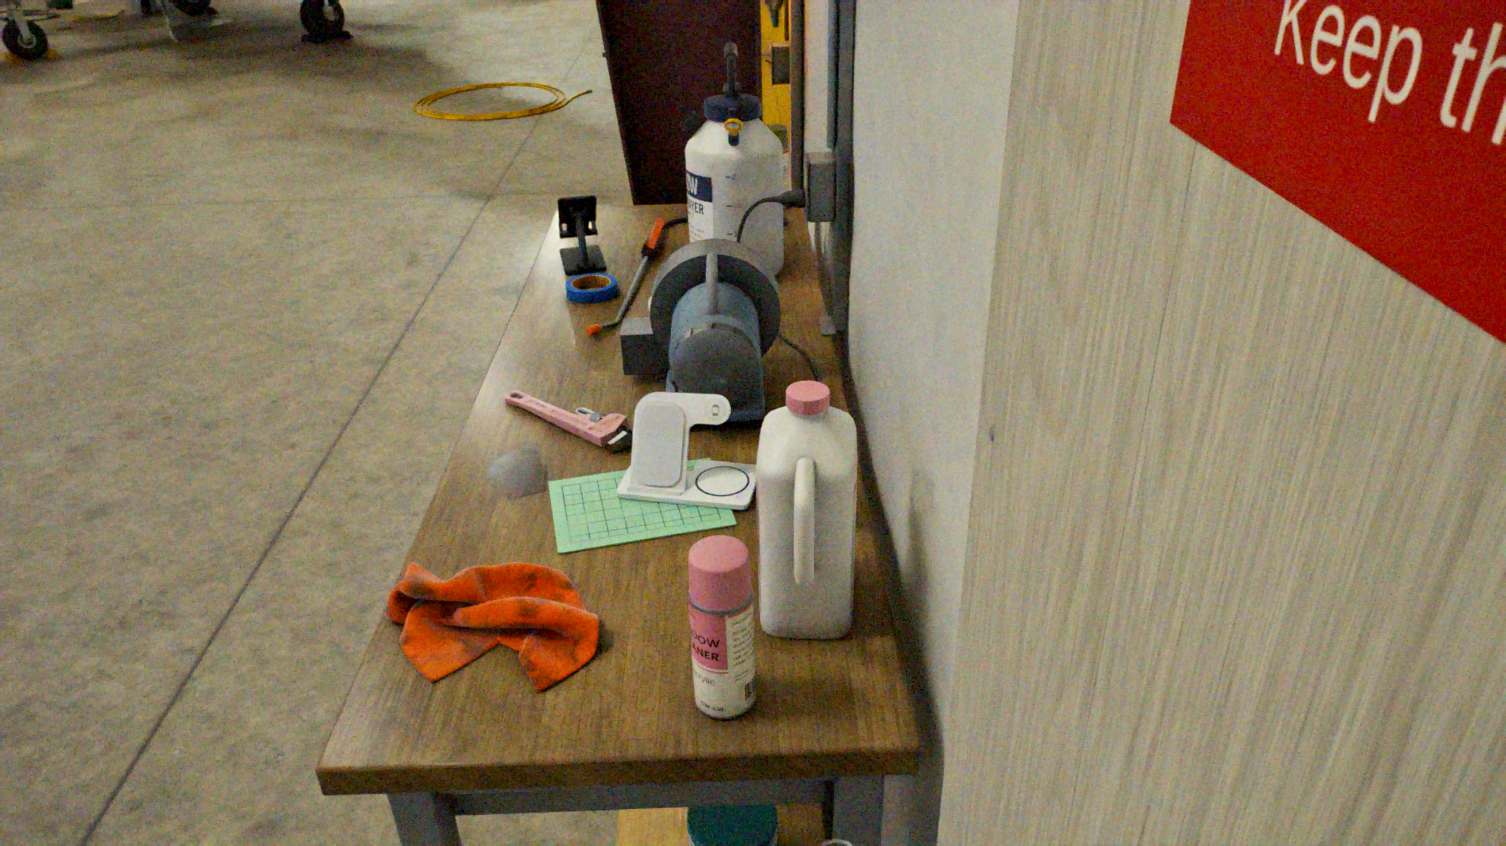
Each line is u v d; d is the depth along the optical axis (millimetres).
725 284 1645
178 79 8783
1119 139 431
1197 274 362
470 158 6425
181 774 2230
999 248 633
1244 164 325
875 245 1517
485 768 1058
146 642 2602
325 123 7303
